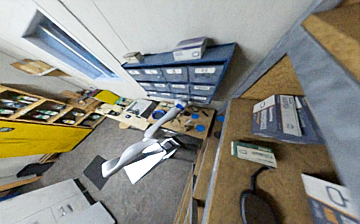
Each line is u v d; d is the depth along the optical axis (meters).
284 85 0.316
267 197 0.235
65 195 1.161
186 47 0.239
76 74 1.088
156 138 0.380
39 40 0.693
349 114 0.071
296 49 0.152
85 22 0.357
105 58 0.560
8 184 1.404
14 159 1.509
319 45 0.117
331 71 0.093
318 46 0.117
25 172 1.545
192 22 0.251
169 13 0.247
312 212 0.204
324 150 0.265
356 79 0.076
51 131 1.556
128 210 1.095
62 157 1.899
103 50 0.490
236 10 0.205
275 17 0.197
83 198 1.196
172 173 1.231
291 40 0.173
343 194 0.175
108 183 1.348
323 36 0.117
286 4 0.177
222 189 0.265
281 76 0.288
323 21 0.126
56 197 1.106
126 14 0.283
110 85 1.095
